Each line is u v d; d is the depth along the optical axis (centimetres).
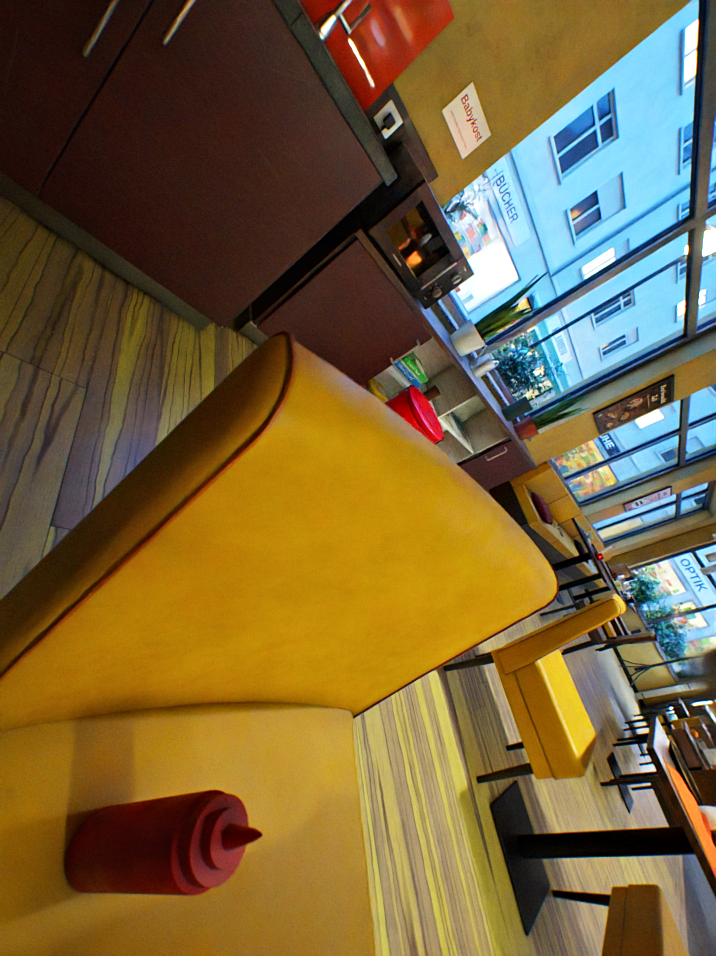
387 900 108.6
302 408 19.8
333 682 56.8
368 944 50.0
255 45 89.3
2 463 81.3
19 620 25.9
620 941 141.5
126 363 119.1
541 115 156.3
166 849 26.3
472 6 127.8
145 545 21.4
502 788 187.1
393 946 103.8
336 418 21.8
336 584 36.7
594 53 143.5
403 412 198.8
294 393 19.3
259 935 40.9
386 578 39.5
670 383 329.7
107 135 97.2
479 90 146.1
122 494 23.9
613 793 335.0
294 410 19.4
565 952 167.9
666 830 151.0
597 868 235.8
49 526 83.0
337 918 48.3
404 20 126.8
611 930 147.7
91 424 101.0
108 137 97.5
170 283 130.3
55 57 85.2
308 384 20.2
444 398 257.1
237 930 39.5
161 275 127.6
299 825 49.7
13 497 80.2
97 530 24.0
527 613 57.3
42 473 86.6
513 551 45.5
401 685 64.3
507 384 608.7
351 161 111.3
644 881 296.4
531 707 166.8
